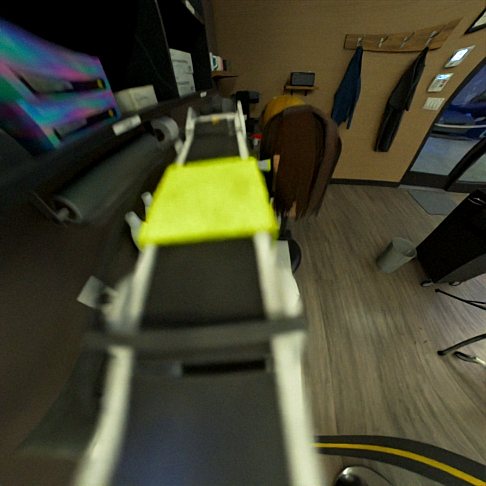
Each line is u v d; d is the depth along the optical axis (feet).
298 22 3.593
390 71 4.108
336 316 3.780
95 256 1.249
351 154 6.595
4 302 0.633
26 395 0.700
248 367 0.253
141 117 0.802
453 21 3.334
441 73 3.935
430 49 3.608
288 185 1.307
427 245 3.876
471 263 2.759
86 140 0.513
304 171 1.215
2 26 0.362
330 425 2.343
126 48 0.910
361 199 6.865
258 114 5.833
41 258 0.813
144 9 0.770
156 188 2.118
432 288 3.879
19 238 0.694
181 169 0.381
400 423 2.207
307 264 4.854
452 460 1.986
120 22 0.811
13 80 0.362
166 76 1.077
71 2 0.779
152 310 0.187
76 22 0.823
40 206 0.593
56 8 0.782
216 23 3.740
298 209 1.516
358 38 3.632
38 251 0.796
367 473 1.902
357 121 5.561
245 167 0.366
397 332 3.309
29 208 0.739
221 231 0.247
